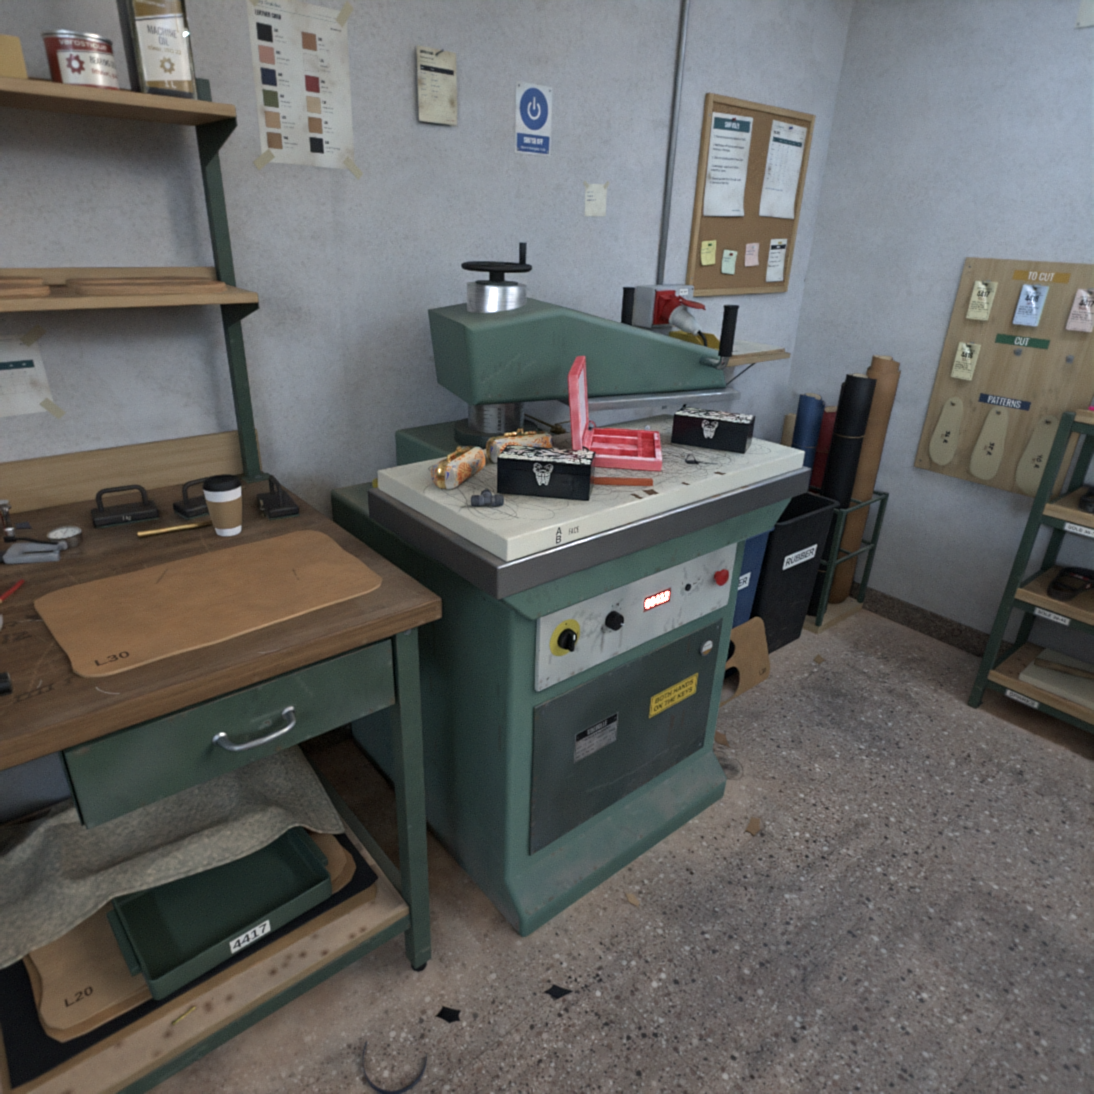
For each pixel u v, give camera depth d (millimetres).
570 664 1454
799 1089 1334
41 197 1317
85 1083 1121
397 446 1898
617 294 2295
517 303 1665
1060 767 2177
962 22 2315
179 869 1424
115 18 1301
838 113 2671
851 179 2691
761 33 2318
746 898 1711
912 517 2813
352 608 1128
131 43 1194
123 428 1527
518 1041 1395
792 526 2443
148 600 1119
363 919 1398
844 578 2927
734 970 1544
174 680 940
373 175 1685
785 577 2547
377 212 1719
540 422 2063
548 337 1637
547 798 1568
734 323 1713
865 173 2648
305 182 1595
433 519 1306
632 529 1328
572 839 1699
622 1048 1390
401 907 1426
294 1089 1305
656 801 1854
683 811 1887
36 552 1268
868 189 2653
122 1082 1129
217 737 1026
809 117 2578
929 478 2729
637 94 2088
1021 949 1614
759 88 2395
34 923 1336
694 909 1678
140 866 1402
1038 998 1511
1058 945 1626
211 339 1579
